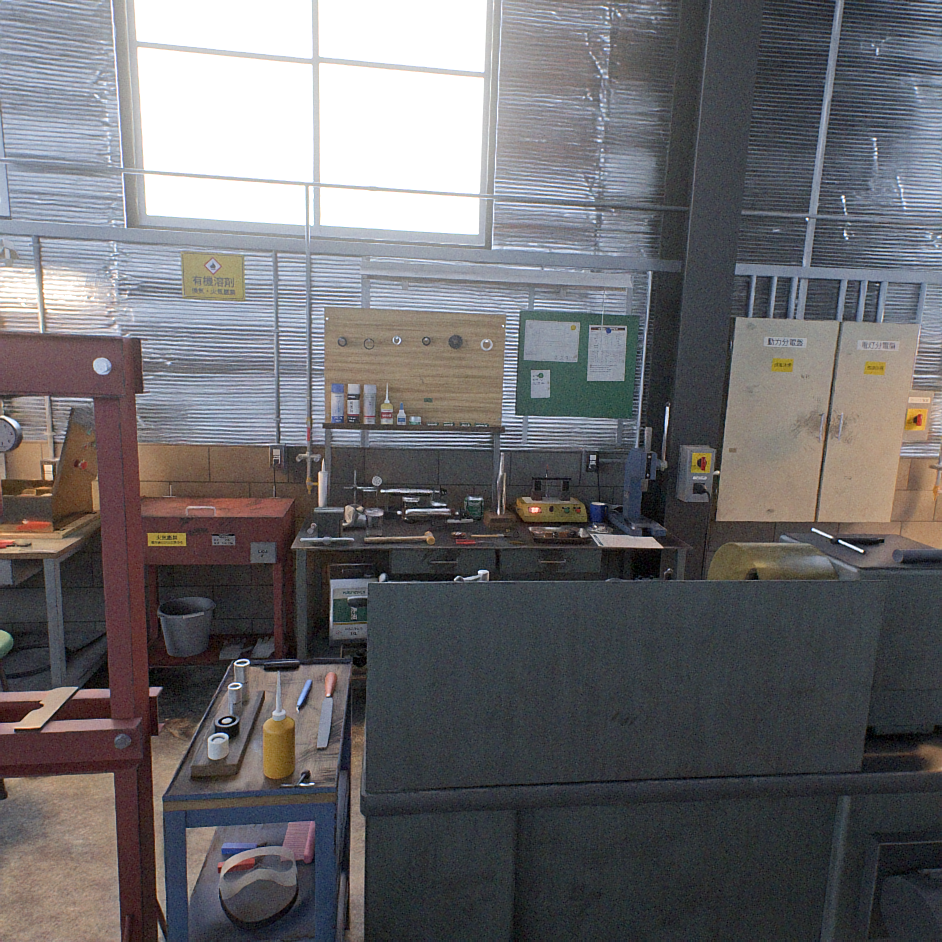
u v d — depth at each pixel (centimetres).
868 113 371.3
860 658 145.3
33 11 316.2
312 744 150.5
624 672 139.1
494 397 360.9
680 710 142.2
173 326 346.6
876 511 391.0
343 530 323.9
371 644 131.4
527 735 138.9
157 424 353.9
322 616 382.7
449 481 378.2
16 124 323.0
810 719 146.4
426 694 134.6
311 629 383.3
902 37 366.5
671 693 141.3
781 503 382.9
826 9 359.2
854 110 370.1
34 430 347.2
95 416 139.8
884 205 381.3
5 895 210.3
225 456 360.9
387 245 349.8
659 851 154.4
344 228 354.2
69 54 320.7
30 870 220.2
